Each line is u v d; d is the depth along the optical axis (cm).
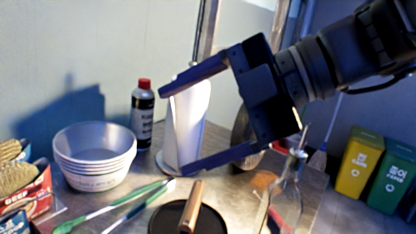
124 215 52.0
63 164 50.5
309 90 24.9
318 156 246.9
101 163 51.6
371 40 22.9
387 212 203.6
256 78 24.6
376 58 22.9
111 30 358.7
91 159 61.9
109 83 383.3
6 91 286.0
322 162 249.6
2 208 39.3
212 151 84.4
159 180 62.6
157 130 90.6
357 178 213.1
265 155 88.4
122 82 399.0
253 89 24.6
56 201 47.9
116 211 52.5
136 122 72.9
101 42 350.9
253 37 27.1
